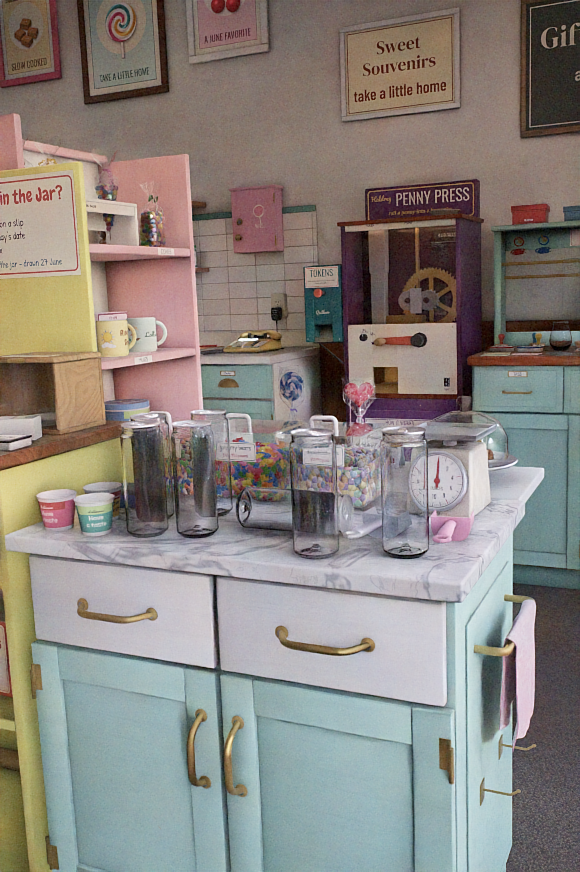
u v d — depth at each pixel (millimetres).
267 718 1273
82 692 1415
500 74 3641
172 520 1449
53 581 1395
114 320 2307
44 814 1580
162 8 4214
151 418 1409
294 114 4045
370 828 1230
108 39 4374
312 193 4071
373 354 3591
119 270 2564
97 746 1421
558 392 3161
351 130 3944
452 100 3732
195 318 2491
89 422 1702
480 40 3652
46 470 1555
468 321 3528
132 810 1412
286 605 1221
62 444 1570
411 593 1120
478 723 1269
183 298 2490
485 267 3796
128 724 1386
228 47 4113
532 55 3570
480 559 1186
